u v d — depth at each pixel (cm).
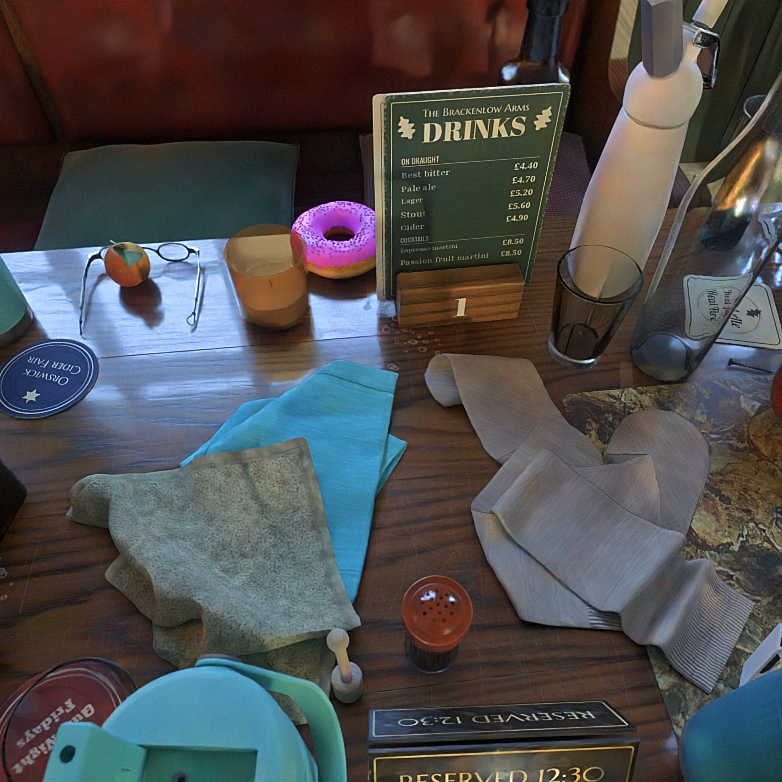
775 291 70.0
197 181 105.2
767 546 52.3
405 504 54.2
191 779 21.7
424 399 60.7
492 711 43.4
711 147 150.1
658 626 47.1
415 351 64.2
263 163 112.0
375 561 51.2
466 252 63.4
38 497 54.1
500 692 45.6
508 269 64.1
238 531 50.0
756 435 58.7
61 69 110.6
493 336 65.6
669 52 49.4
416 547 51.9
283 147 118.4
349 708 44.8
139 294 68.4
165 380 61.6
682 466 56.3
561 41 116.0
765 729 33.0
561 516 52.6
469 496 54.7
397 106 51.3
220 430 55.3
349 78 117.6
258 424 54.8
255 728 21.9
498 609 49.1
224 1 105.5
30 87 114.6
